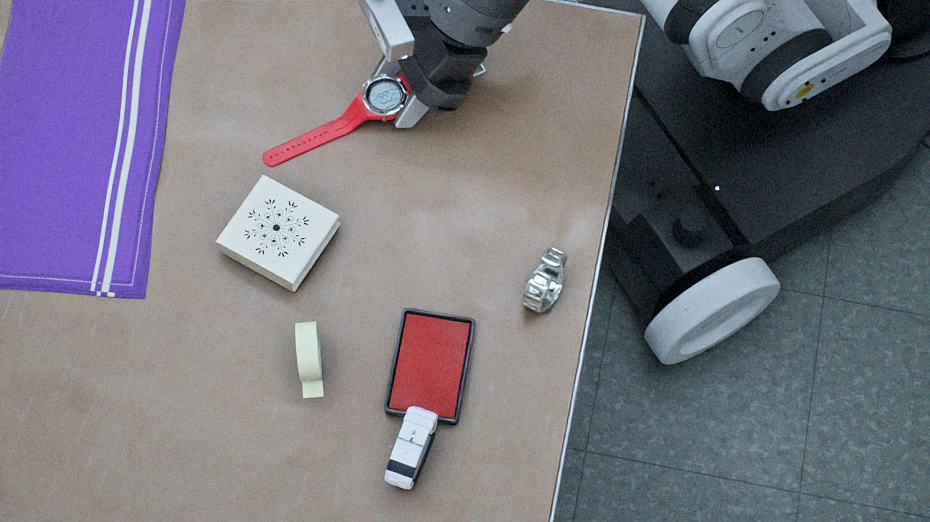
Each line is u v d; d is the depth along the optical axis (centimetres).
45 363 146.6
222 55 160.0
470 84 151.4
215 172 154.8
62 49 159.7
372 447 144.0
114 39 160.2
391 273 150.9
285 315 149.0
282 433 144.4
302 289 150.0
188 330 148.2
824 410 223.6
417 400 144.8
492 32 145.0
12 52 159.5
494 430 144.9
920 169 239.1
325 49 160.5
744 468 220.0
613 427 222.0
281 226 149.2
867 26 209.8
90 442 143.7
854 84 225.4
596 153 156.4
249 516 141.2
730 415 223.0
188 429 144.3
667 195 215.4
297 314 149.0
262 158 155.5
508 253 151.9
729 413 223.2
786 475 219.7
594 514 217.0
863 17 210.3
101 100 157.4
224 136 156.4
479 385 146.6
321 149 156.0
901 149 221.4
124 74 158.6
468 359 146.2
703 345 223.7
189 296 149.5
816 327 228.6
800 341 227.7
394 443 144.2
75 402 145.1
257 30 161.3
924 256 233.4
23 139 155.5
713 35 178.5
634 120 219.9
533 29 161.9
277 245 148.4
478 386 146.5
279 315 148.9
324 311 149.2
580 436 221.4
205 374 146.5
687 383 224.8
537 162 155.9
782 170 219.7
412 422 138.8
